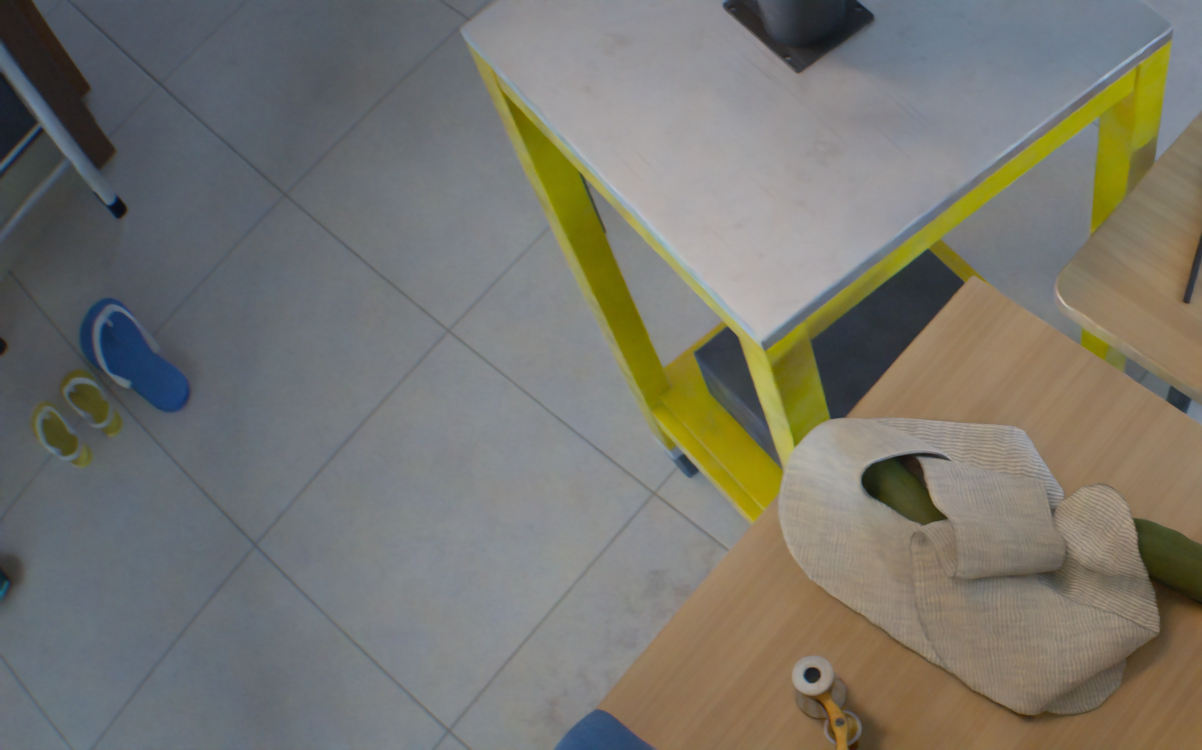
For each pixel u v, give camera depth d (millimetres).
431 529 1885
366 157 2113
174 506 1877
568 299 2027
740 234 1066
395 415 1947
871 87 1122
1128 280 1219
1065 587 983
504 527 1891
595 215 1397
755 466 1703
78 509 1867
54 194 2031
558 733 1788
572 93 1112
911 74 1128
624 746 904
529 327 2008
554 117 1102
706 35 1137
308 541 1869
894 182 1088
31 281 2011
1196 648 975
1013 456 1011
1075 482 1017
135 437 1915
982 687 951
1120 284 1217
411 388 1964
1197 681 966
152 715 1758
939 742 943
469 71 2180
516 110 1208
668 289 2039
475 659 1819
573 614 1850
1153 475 1021
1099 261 1225
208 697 1775
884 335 1662
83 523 1859
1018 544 955
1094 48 1144
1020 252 2083
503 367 1982
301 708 1779
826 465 986
